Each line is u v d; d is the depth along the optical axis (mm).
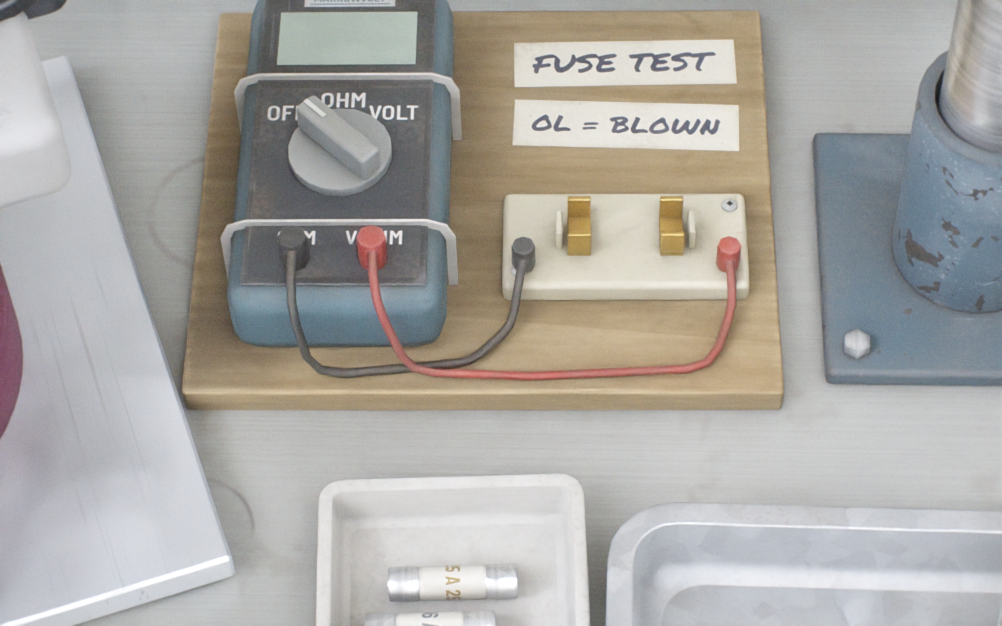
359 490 1016
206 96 1163
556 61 1151
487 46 1158
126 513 1017
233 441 1056
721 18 1165
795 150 1139
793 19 1183
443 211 1063
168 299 1098
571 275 1068
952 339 1066
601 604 1008
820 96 1156
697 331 1065
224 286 1083
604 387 1050
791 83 1161
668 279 1066
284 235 1025
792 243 1109
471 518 1028
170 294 1100
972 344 1064
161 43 1182
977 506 1031
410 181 1060
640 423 1057
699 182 1110
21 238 1098
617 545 989
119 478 1027
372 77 1092
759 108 1134
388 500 1020
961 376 1057
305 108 1060
